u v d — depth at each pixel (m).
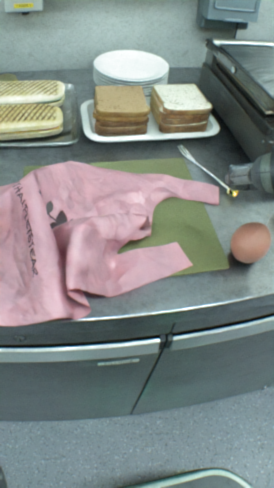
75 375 0.605
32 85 0.843
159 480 0.677
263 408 0.990
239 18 0.908
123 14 0.972
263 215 0.582
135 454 0.900
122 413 0.885
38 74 1.012
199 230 0.555
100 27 0.990
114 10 0.963
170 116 0.738
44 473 0.850
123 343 0.532
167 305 0.453
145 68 0.940
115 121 0.730
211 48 0.810
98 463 0.878
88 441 0.937
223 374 0.729
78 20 0.972
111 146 0.740
